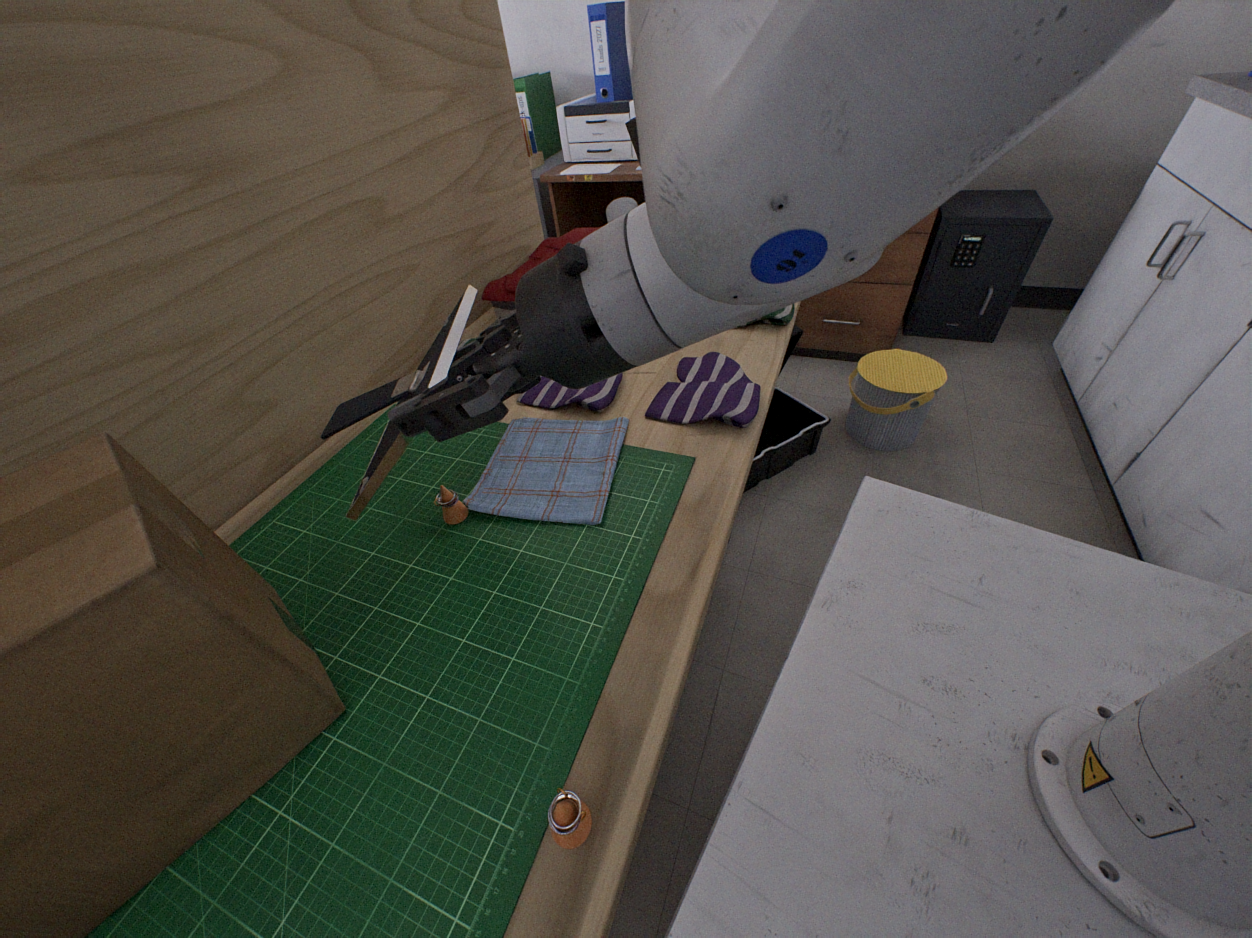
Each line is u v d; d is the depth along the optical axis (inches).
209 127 19.17
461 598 17.42
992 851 10.88
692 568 17.49
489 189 34.59
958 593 15.47
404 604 17.48
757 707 43.22
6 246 15.09
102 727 9.84
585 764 13.22
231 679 11.48
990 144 4.28
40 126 15.24
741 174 4.46
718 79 4.45
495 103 33.47
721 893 10.83
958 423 67.71
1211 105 49.22
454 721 14.29
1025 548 16.42
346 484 22.70
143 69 17.13
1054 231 80.00
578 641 15.75
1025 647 14.05
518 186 37.51
